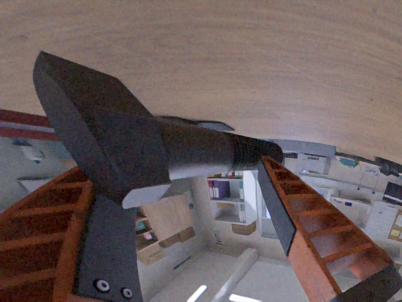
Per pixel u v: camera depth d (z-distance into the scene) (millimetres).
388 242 2670
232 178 1549
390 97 83
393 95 79
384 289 57
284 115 156
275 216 59
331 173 1887
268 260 2755
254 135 294
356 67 55
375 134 202
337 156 1213
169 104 76
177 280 1618
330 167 1829
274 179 53
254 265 2558
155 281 1288
